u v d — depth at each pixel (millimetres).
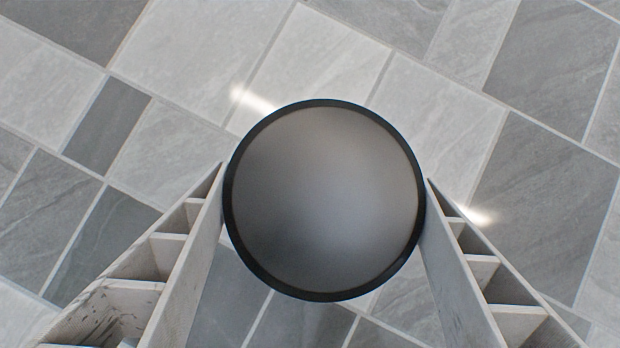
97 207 174
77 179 175
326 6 195
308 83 189
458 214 97
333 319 173
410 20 197
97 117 180
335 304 174
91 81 182
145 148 179
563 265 184
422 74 193
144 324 76
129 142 179
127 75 183
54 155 176
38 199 173
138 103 182
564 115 195
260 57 189
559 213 187
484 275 85
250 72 188
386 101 190
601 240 187
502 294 82
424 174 186
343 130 104
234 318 171
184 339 78
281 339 171
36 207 172
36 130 177
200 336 169
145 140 180
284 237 99
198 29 189
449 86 193
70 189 174
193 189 96
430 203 102
